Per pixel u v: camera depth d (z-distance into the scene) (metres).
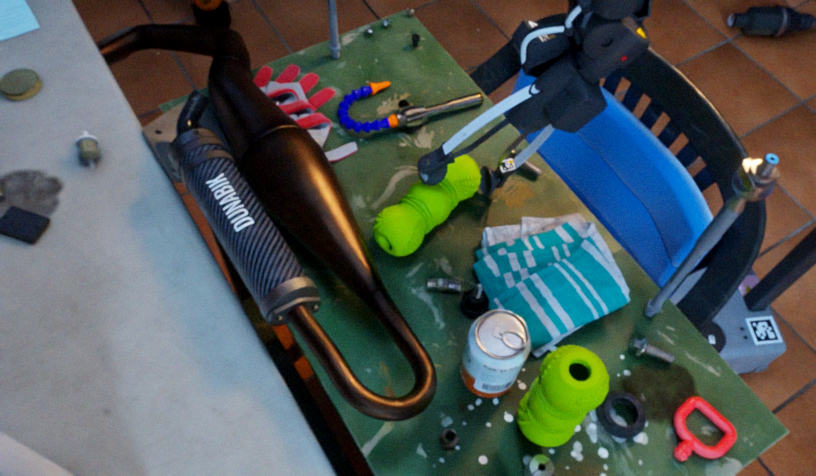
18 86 0.877
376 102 0.985
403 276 0.839
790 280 1.335
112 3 2.080
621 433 0.737
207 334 0.724
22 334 0.714
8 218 0.775
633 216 0.962
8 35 0.935
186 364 0.705
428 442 0.735
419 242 0.824
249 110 0.845
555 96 0.718
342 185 0.906
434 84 1.009
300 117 0.940
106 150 0.843
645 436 0.750
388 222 0.808
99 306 0.735
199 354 0.712
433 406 0.756
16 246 0.768
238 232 0.706
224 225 0.716
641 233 0.954
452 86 1.009
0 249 0.765
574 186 1.045
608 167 0.976
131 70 1.941
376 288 0.750
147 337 0.719
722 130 0.835
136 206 0.803
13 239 0.772
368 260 0.766
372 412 0.642
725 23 2.164
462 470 0.721
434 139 0.954
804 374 1.555
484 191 0.899
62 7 0.970
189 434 0.669
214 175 0.741
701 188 0.890
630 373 0.787
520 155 0.858
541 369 0.629
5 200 0.797
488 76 1.065
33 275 0.750
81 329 0.720
